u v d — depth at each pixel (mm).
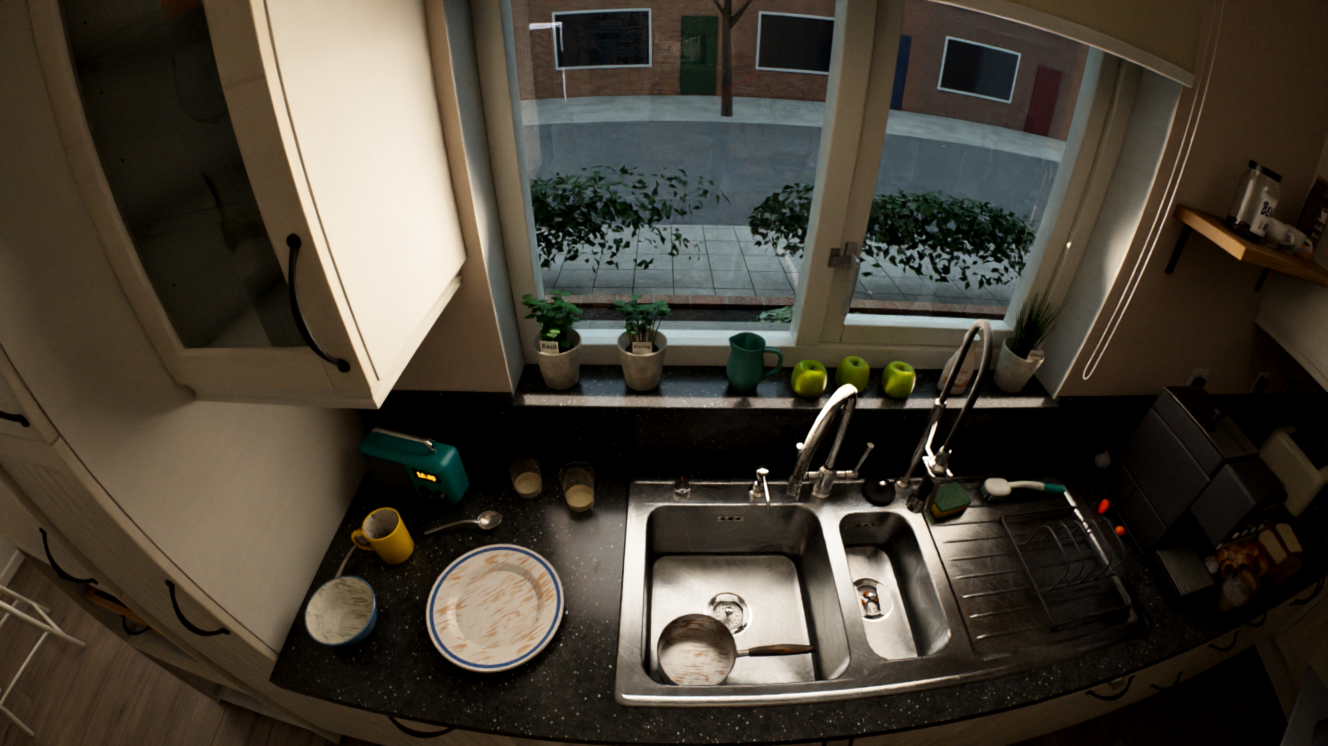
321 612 794
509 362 1024
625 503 1054
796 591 1062
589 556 950
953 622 787
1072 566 842
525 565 910
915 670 726
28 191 309
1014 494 1015
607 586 898
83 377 416
